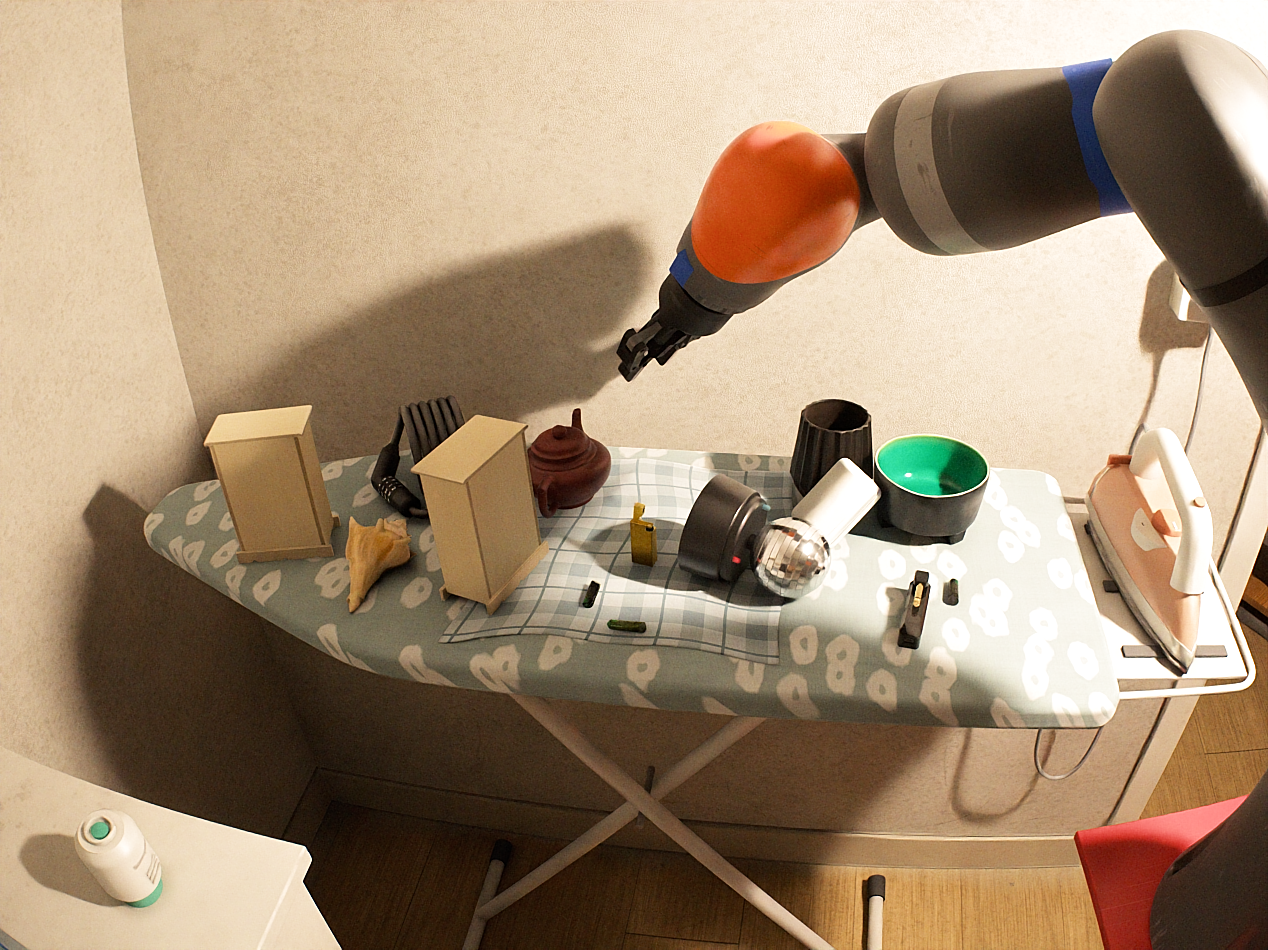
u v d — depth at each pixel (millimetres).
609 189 1042
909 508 937
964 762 1433
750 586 925
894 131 653
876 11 891
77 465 1042
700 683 818
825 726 1430
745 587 924
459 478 825
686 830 1179
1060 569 922
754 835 1586
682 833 1173
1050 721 772
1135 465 962
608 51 958
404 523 972
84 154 983
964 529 955
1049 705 770
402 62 993
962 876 1553
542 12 944
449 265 1120
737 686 813
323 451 1299
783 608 896
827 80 940
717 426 1181
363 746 1644
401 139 1043
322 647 890
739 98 965
